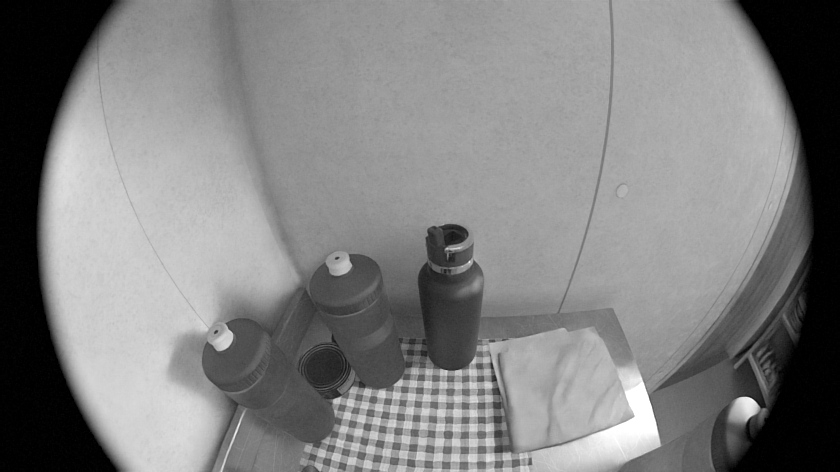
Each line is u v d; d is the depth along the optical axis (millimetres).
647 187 289
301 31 227
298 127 299
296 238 404
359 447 250
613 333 346
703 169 250
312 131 301
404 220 364
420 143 301
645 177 282
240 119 288
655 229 324
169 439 122
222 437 202
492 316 464
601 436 216
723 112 187
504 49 229
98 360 74
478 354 361
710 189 263
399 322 427
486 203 337
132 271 139
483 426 267
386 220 367
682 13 133
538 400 281
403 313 480
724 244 313
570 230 346
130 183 135
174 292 193
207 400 203
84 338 65
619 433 209
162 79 146
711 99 186
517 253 378
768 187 208
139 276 148
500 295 431
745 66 120
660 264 362
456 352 304
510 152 296
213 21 186
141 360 128
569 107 254
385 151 311
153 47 116
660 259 356
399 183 334
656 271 372
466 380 327
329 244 403
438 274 252
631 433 202
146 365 133
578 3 179
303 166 330
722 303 415
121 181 124
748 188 233
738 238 297
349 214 367
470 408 291
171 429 132
